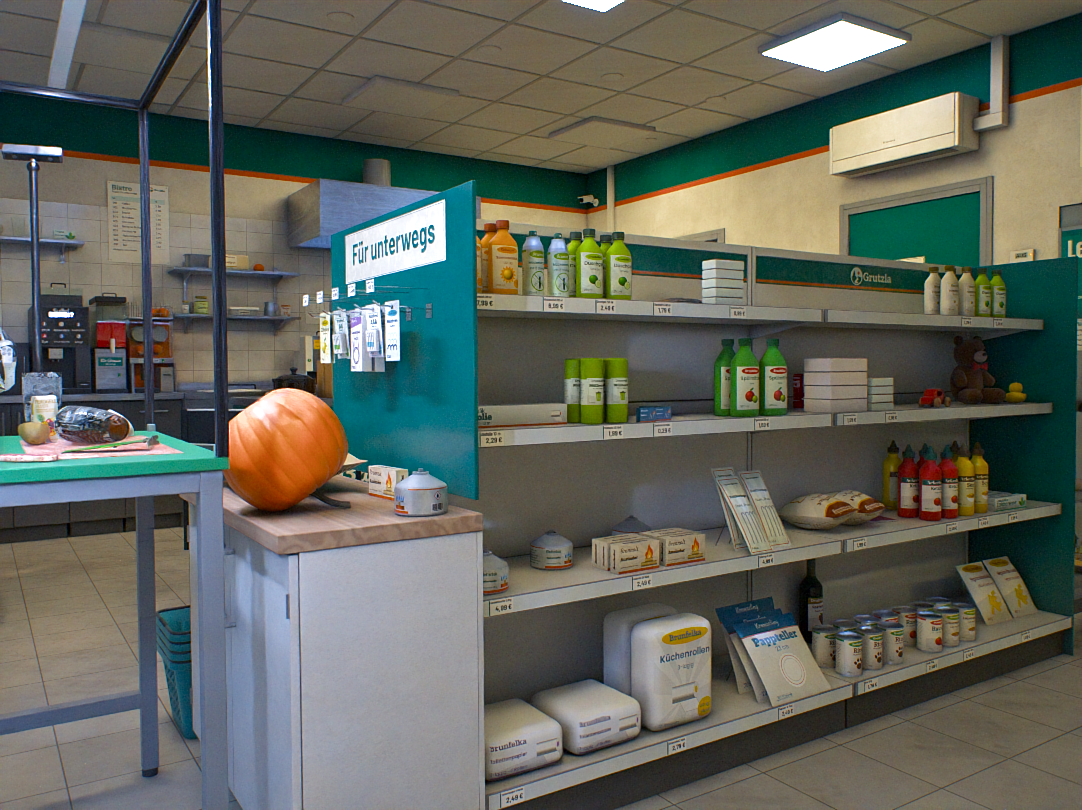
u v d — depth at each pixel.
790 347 2.884
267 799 1.740
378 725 1.684
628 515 2.533
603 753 2.046
